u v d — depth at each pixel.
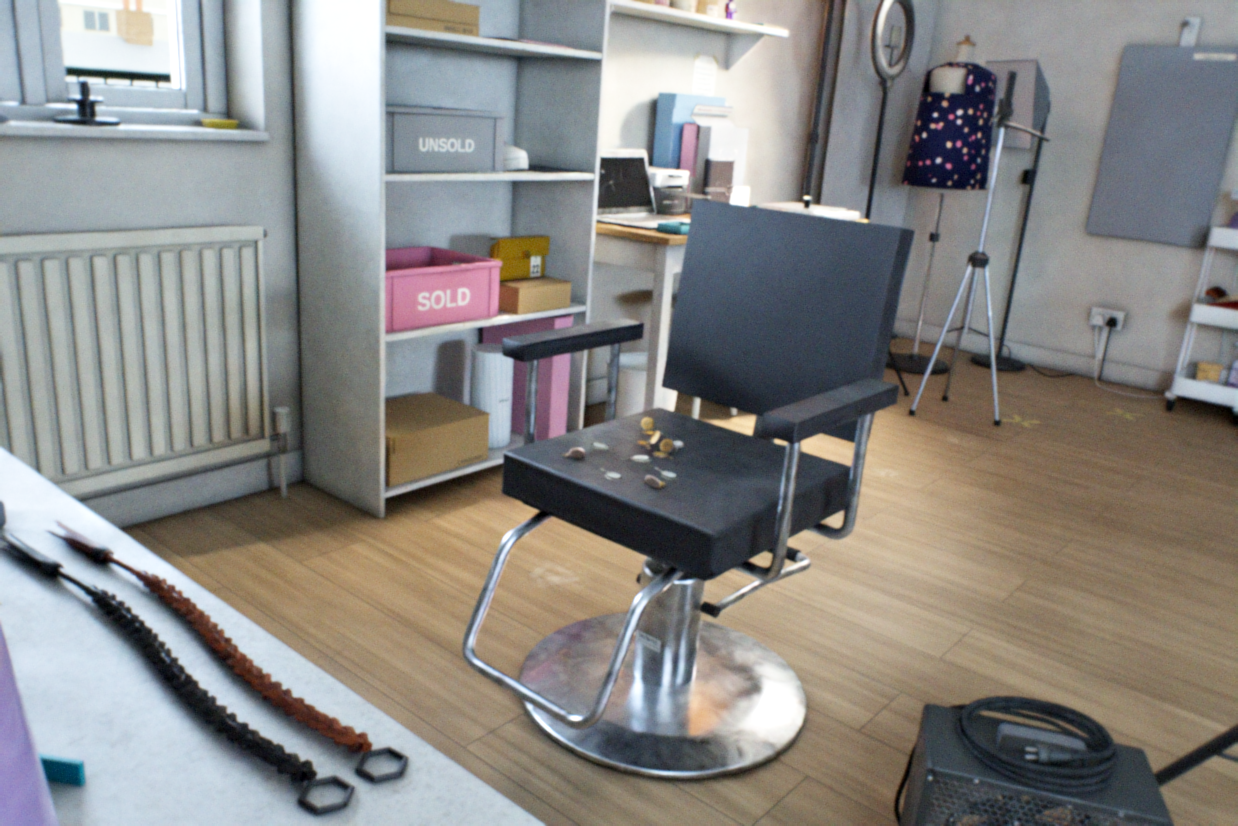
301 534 2.532
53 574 0.606
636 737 1.773
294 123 2.592
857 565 2.592
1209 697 2.093
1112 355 4.764
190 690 0.493
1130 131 4.511
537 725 1.831
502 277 2.933
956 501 3.091
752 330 1.959
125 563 0.617
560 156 3.045
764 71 4.151
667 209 3.485
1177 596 2.552
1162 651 2.268
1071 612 2.423
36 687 0.501
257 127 2.549
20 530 0.668
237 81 2.570
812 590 2.436
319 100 2.489
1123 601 2.501
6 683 0.268
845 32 4.261
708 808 1.647
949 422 3.920
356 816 0.429
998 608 2.415
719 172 3.457
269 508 2.671
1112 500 3.200
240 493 2.728
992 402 4.258
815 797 1.693
